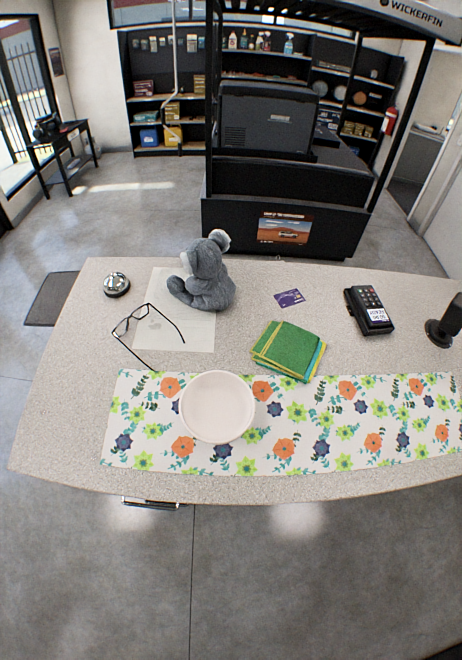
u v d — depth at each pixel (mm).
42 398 553
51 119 2401
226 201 1863
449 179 2142
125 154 3779
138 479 473
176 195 2921
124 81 2736
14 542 936
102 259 846
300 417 567
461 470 478
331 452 520
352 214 1899
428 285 854
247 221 2002
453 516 1094
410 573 936
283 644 768
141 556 1012
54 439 501
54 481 448
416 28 823
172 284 709
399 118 2814
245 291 783
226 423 545
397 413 572
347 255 2236
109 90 3050
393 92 2688
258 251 2292
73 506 1116
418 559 977
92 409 552
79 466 474
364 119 3327
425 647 658
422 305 792
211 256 622
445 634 679
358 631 780
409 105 1196
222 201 1864
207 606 886
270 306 754
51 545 972
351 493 468
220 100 1402
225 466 500
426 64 976
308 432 547
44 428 512
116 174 3299
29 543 953
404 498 1194
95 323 692
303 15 1397
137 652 707
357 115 3293
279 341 658
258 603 902
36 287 2007
